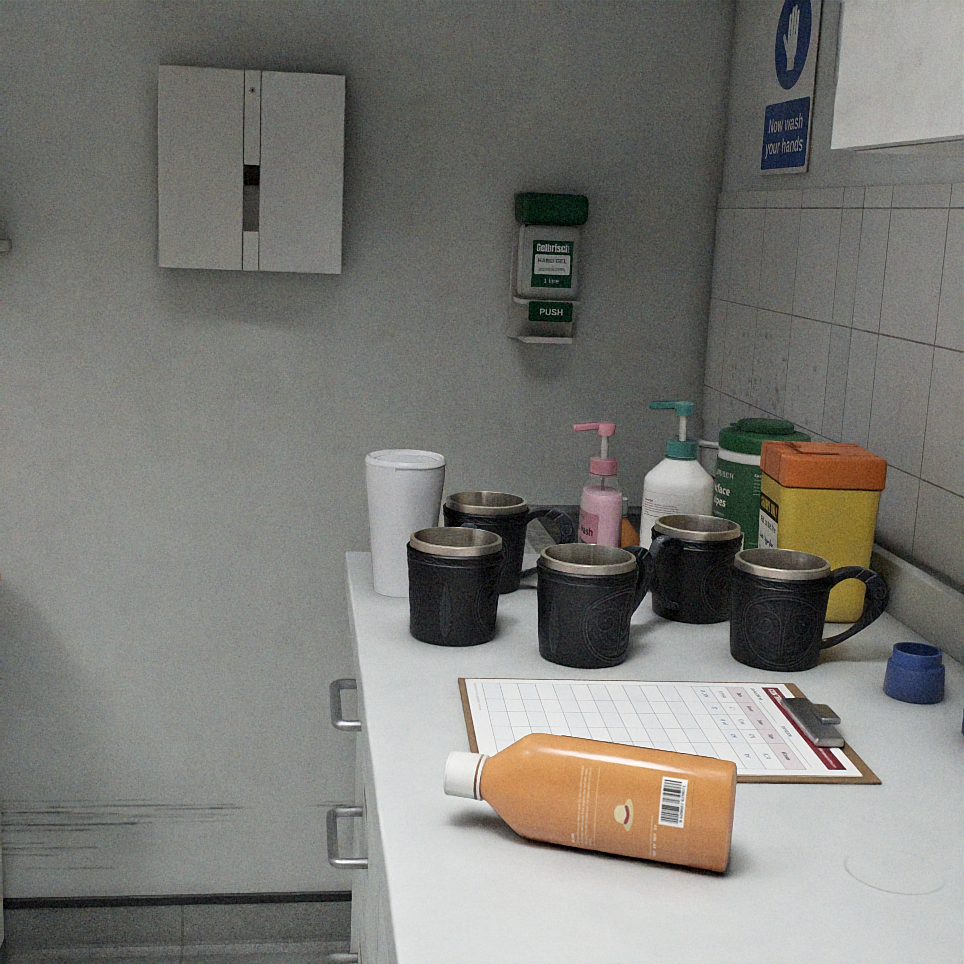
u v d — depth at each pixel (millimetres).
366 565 1637
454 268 2267
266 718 2377
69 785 2354
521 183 2254
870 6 984
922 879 902
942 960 802
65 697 2323
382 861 912
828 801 1018
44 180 2156
